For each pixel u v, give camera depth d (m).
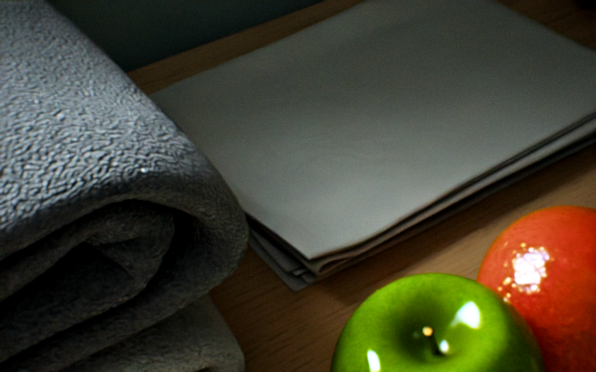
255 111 0.573
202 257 0.379
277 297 0.481
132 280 0.362
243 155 0.542
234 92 0.588
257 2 0.697
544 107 0.559
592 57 0.591
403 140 0.543
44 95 0.379
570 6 0.672
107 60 0.450
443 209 0.519
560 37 0.610
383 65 0.602
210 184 0.364
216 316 0.427
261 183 0.523
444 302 0.369
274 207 0.505
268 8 0.705
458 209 0.518
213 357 0.401
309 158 0.536
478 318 0.360
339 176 0.523
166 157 0.359
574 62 0.590
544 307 0.383
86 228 0.346
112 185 0.338
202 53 0.656
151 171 0.347
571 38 0.642
